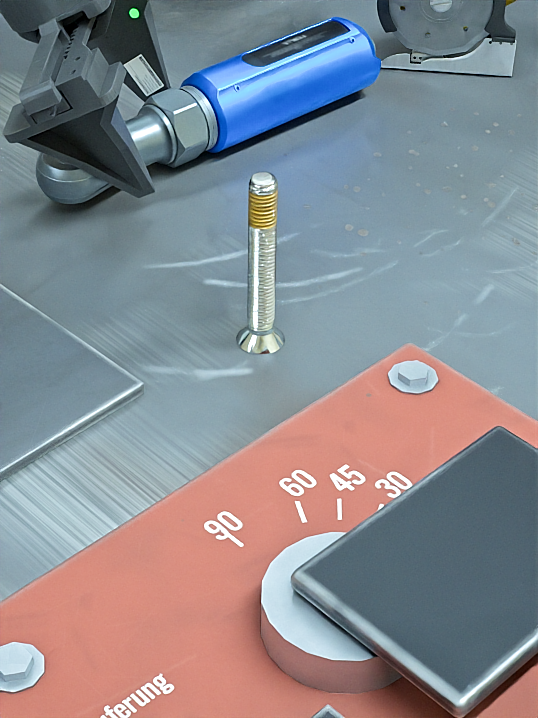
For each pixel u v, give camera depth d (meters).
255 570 0.548
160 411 0.634
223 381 0.650
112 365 0.648
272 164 0.789
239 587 0.542
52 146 0.709
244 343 0.667
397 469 0.592
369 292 0.703
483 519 0.532
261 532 0.563
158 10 0.925
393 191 0.771
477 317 0.689
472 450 0.560
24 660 0.508
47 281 0.705
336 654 0.496
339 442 0.603
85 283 0.704
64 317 0.684
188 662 0.515
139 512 0.587
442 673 0.478
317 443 0.603
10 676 0.504
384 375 0.637
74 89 0.666
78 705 0.500
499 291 0.705
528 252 0.730
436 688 0.475
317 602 0.506
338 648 0.498
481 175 0.784
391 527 0.528
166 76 0.796
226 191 0.768
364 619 0.495
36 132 0.683
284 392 0.645
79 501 0.591
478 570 0.513
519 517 0.533
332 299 0.698
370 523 0.529
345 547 0.520
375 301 0.697
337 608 0.500
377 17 0.925
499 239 0.739
